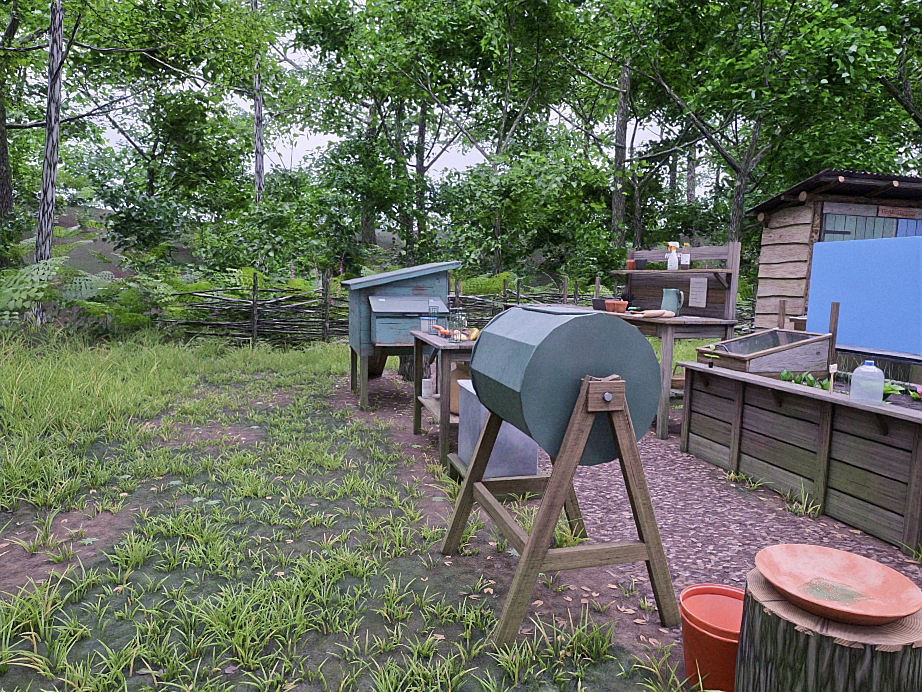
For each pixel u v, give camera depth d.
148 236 9.726
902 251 3.392
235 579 2.170
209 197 31.244
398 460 3.663
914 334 3.329
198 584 2.151
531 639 1.870
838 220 6.325
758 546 2.572
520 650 1.814
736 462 3.506
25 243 15.778
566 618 1.990
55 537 2.434
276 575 2.233
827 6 10.463
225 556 2.346
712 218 24.580
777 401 3.186
